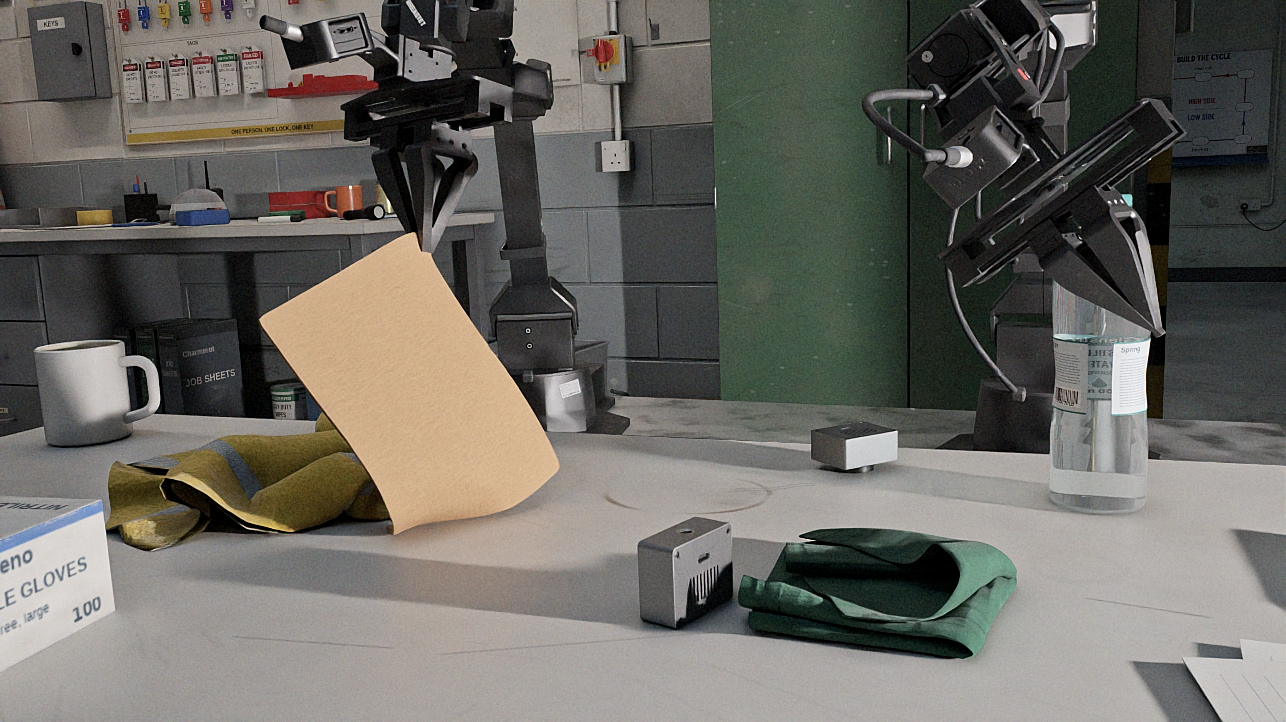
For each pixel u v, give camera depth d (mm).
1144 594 610
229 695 529
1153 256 2725
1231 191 8887
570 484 882
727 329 2683
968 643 534
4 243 3333
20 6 4011
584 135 3254
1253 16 8640
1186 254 9082
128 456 1041
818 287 2581
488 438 793
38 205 4136
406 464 739
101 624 626
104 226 3348
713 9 2570
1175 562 657
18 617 576
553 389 1273
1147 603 598
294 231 2875
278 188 3706
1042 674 518
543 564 696
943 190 603
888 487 838
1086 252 683
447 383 784
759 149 2582
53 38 3857
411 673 546
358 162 3568
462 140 804
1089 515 752
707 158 3122
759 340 2656
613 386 3349
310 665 560
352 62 3499
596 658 555
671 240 3203
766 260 2618
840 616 559
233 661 568
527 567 692
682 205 3176
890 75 2443
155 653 582
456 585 665
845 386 2594
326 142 3603
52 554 598
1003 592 595
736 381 2695
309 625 612
